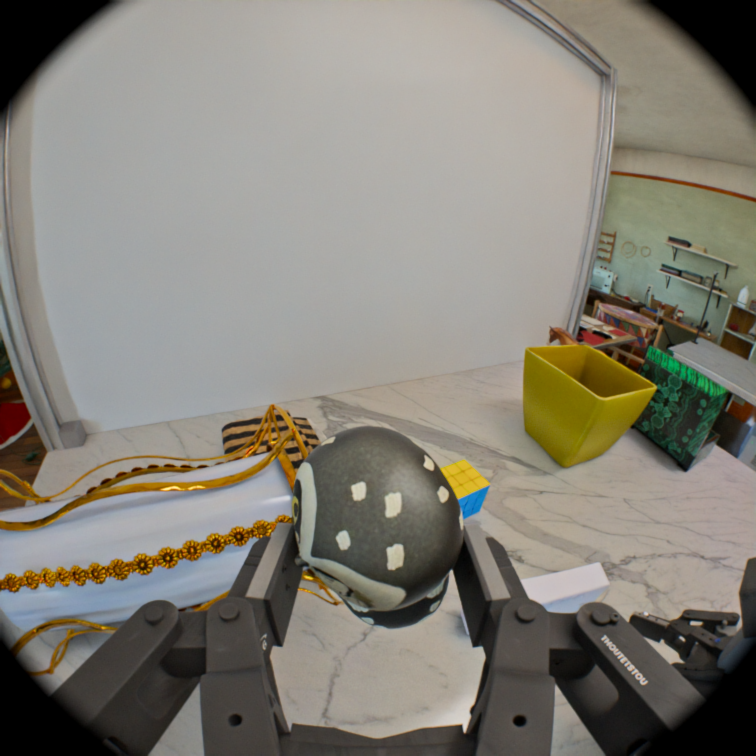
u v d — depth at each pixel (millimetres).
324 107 427
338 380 681
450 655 254
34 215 292
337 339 638
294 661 238
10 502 981
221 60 322
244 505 232
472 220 650
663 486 466
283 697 204
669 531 374
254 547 94
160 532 197
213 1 259
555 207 739
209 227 443
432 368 786
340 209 525
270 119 404
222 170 412
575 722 172
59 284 357
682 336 2783
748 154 1407
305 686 217
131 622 51
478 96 516
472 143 564
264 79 366
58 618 139
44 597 134
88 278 380
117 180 341
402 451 92
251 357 573
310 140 447
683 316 2735
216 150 392
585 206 790
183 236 430
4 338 306
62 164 284
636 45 981
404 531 77
